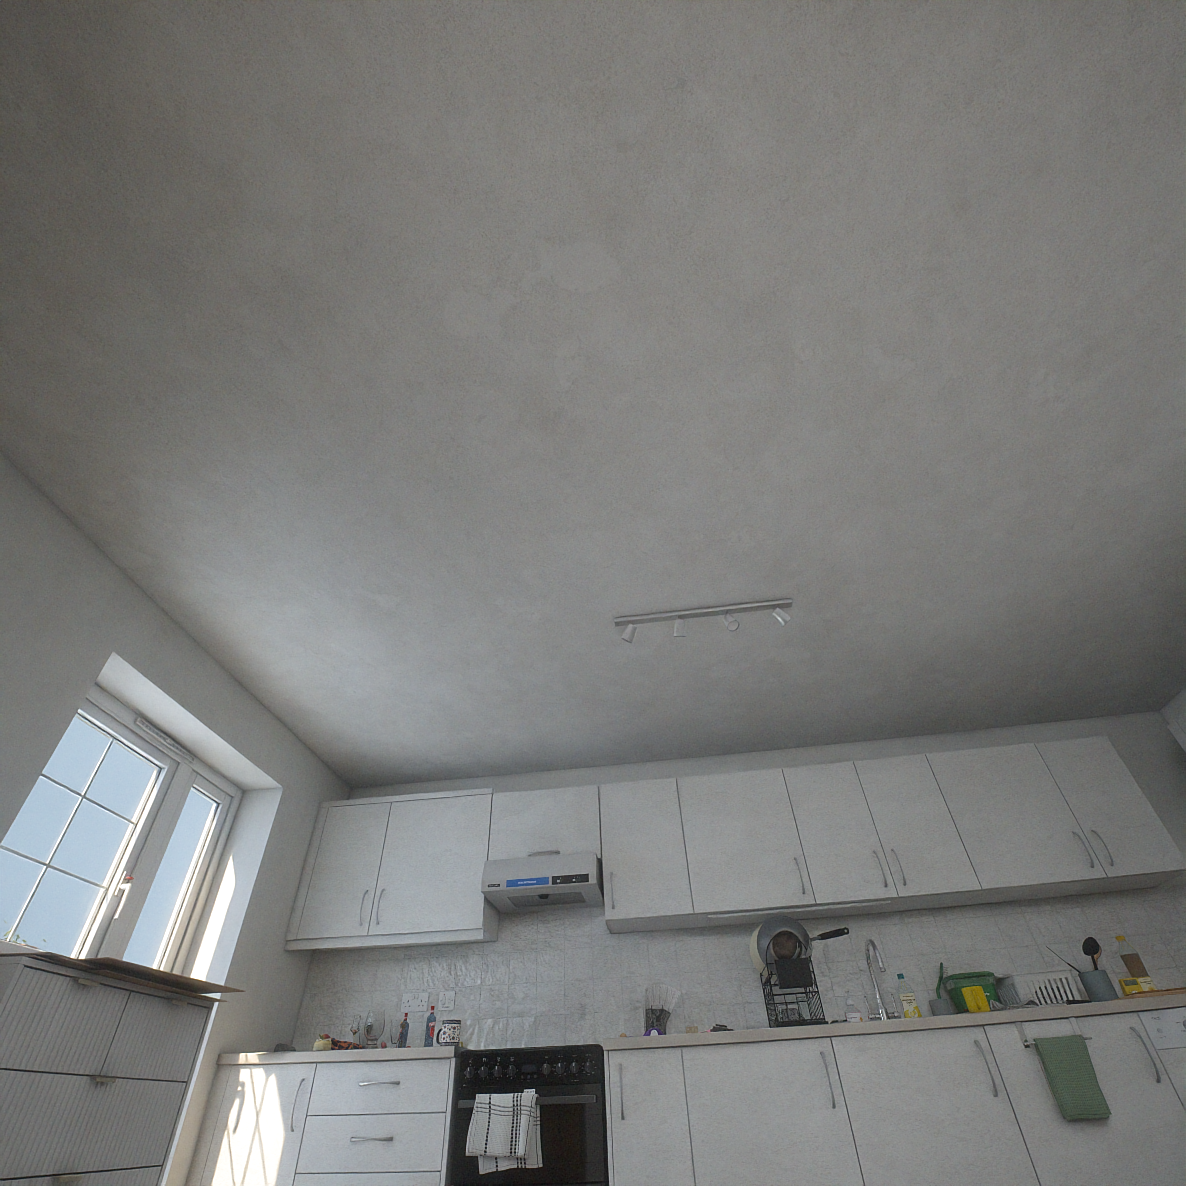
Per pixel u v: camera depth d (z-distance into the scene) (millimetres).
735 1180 2109
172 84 1263
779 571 2520
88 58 1221
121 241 1491
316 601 2561
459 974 3174
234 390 1815
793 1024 2489
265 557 2353
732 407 1924
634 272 1602
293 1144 2335
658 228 1522
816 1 1203
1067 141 1396
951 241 1563
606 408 1911
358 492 2129
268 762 3161
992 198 1488
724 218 1509
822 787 3265
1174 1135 2013
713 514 2267
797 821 3165
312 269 1565
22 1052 1379
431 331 1703
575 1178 2177
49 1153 1405
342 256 1544
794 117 1353
